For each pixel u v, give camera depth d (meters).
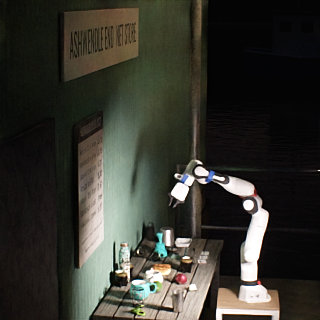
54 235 4.234
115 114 5.744
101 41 5.107
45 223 4.073
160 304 5.389
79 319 4.972
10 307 3.594
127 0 5.978
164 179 7.912
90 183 4.962
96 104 5.200
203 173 5.844
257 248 5.780
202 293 5.593
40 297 4.027
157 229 7.673
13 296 3.631
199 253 6.473
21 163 3.683
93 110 5.131
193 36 7.207
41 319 4.053
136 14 6.150
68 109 4.540
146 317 5.161
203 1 10.497
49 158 4.101
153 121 7.205
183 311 5.267
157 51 7.312
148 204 7.106
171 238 6.665
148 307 5.330
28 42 3.810
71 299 4.734
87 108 4.980
